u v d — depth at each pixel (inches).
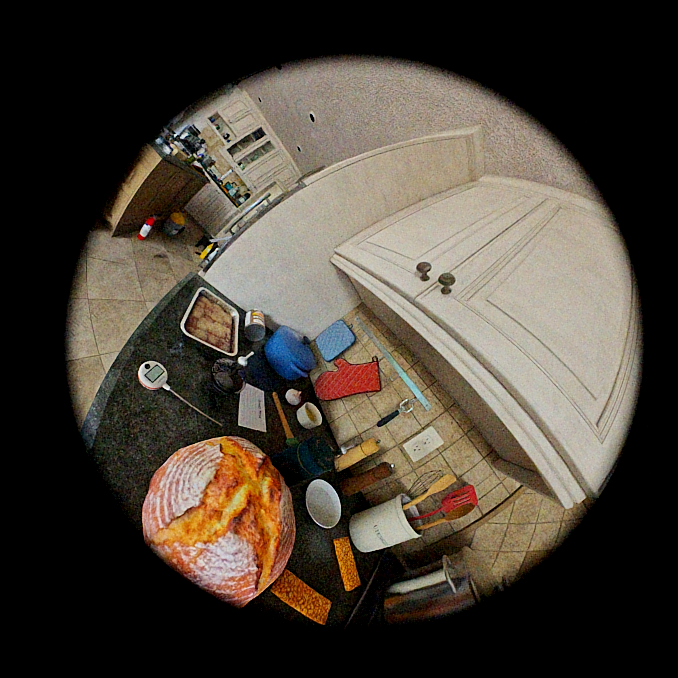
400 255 15.17
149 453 3.27
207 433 7.32
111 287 13.91
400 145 13.24
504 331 7.45
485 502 9.61
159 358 6.55
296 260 21.16
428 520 11.16
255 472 5.48
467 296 9.76
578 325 4.64
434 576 3.86
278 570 2.64
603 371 2.84
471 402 12.49
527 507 6.64
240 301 20.77
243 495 4.11
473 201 15.67
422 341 15.81
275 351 19.72
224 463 4.81
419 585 3.55
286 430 14.34
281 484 6.05
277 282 22.02
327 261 23.57
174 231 41.85
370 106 17.60
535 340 6.26
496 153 11.96
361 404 22.64
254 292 21.12
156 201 22.09
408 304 12.46
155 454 3.53
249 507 3.77
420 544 9.60
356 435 20.58
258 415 12.75
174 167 16.78
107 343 11.84
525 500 7.25
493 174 16.18
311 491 10.81
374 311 28.76
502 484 9.82
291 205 15.43
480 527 8.10
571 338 4.77
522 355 6.26
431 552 8.38
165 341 7.53
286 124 40.66
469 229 13.22
